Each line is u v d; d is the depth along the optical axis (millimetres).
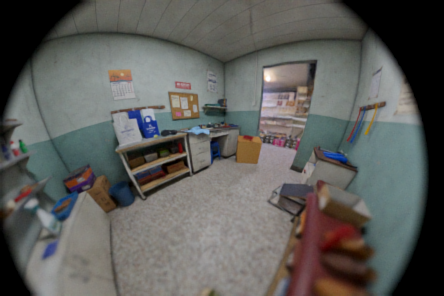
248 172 1764
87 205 577
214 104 1941
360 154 516
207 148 1718
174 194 1331
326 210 436
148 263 599
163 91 1298
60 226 280
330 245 248
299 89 2388
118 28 430
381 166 261
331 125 1005
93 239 464
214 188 1414
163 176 1452
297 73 1624
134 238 769
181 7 411
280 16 422
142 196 1194
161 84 1227
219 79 1886
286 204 1056
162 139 1104
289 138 2945
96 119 851
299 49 787
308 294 175
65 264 174
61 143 619
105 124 954
